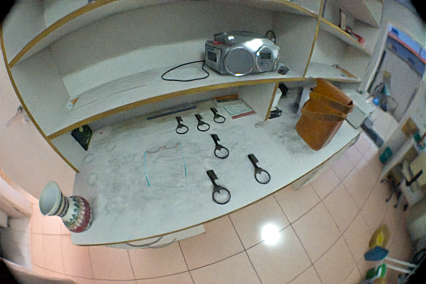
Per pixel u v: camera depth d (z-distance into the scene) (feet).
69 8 0.603
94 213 1.128
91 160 1.585
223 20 1.613
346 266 1.826
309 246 2.597
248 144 1.852
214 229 3.129
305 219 3.141
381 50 2.816
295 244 2.709
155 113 2.291
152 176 1.512
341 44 2.490
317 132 1.644
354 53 2.488
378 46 2.810
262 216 3.325
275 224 3.148
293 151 1.771
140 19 1.237
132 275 2.106
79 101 1.319
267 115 2.098
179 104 2.434
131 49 1.479
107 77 1.584
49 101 0.958
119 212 1.191
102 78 1.555
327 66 2.702
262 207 3.496
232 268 2.453
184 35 1.623
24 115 0.841
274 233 2.987
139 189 1.393
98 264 2.055
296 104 2.584
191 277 2.287
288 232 2.961
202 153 1.747
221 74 1.592
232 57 1.337
